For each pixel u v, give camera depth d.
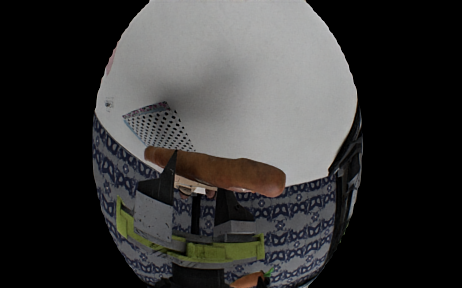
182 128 0.265
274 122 0.234
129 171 0.415
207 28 0.110
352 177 0.193
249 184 0.111
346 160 0.239
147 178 0.513
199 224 0.779
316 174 0.499
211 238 0.121
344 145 0.250
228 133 0.275
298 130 0.245
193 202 0.801
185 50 0.131
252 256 0.130
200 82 0.174
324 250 0.361
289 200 0.617
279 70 0.146
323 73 0.123
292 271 0.431
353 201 0.143
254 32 0.111
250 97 0.192
